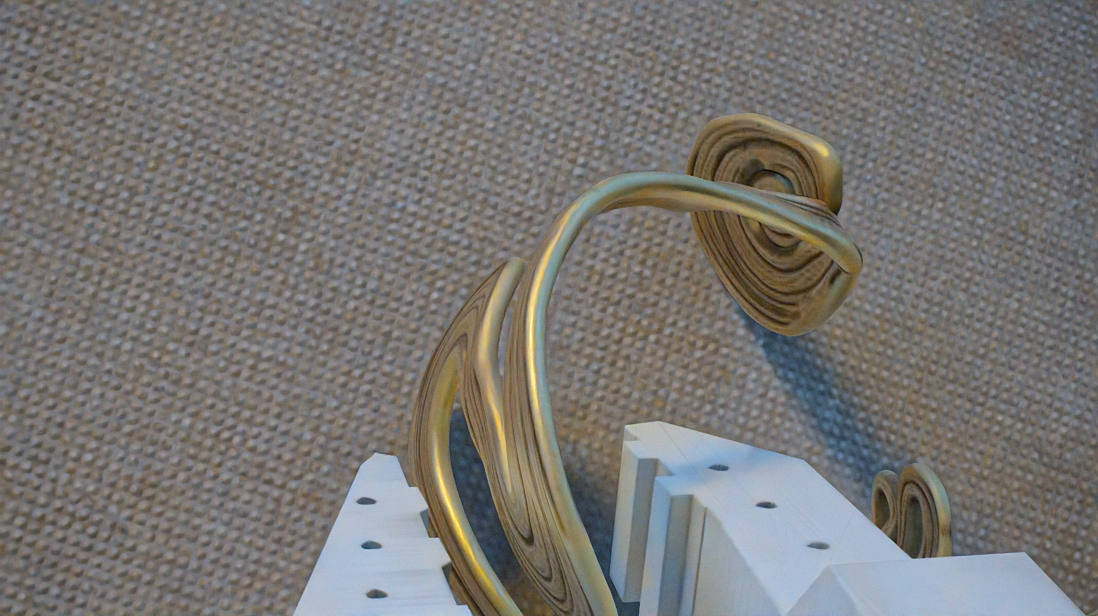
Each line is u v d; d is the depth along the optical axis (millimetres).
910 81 246
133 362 214
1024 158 248
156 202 217
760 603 180
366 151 225
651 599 205
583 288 229
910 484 222
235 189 220
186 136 219
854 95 243
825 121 242
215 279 218
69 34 218
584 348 228
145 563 211
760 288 225
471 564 205
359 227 223
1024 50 251
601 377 228
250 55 223
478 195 228
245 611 213
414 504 195
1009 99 249
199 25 222
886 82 245
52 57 217
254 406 217
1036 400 243
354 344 221
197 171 219
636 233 232
